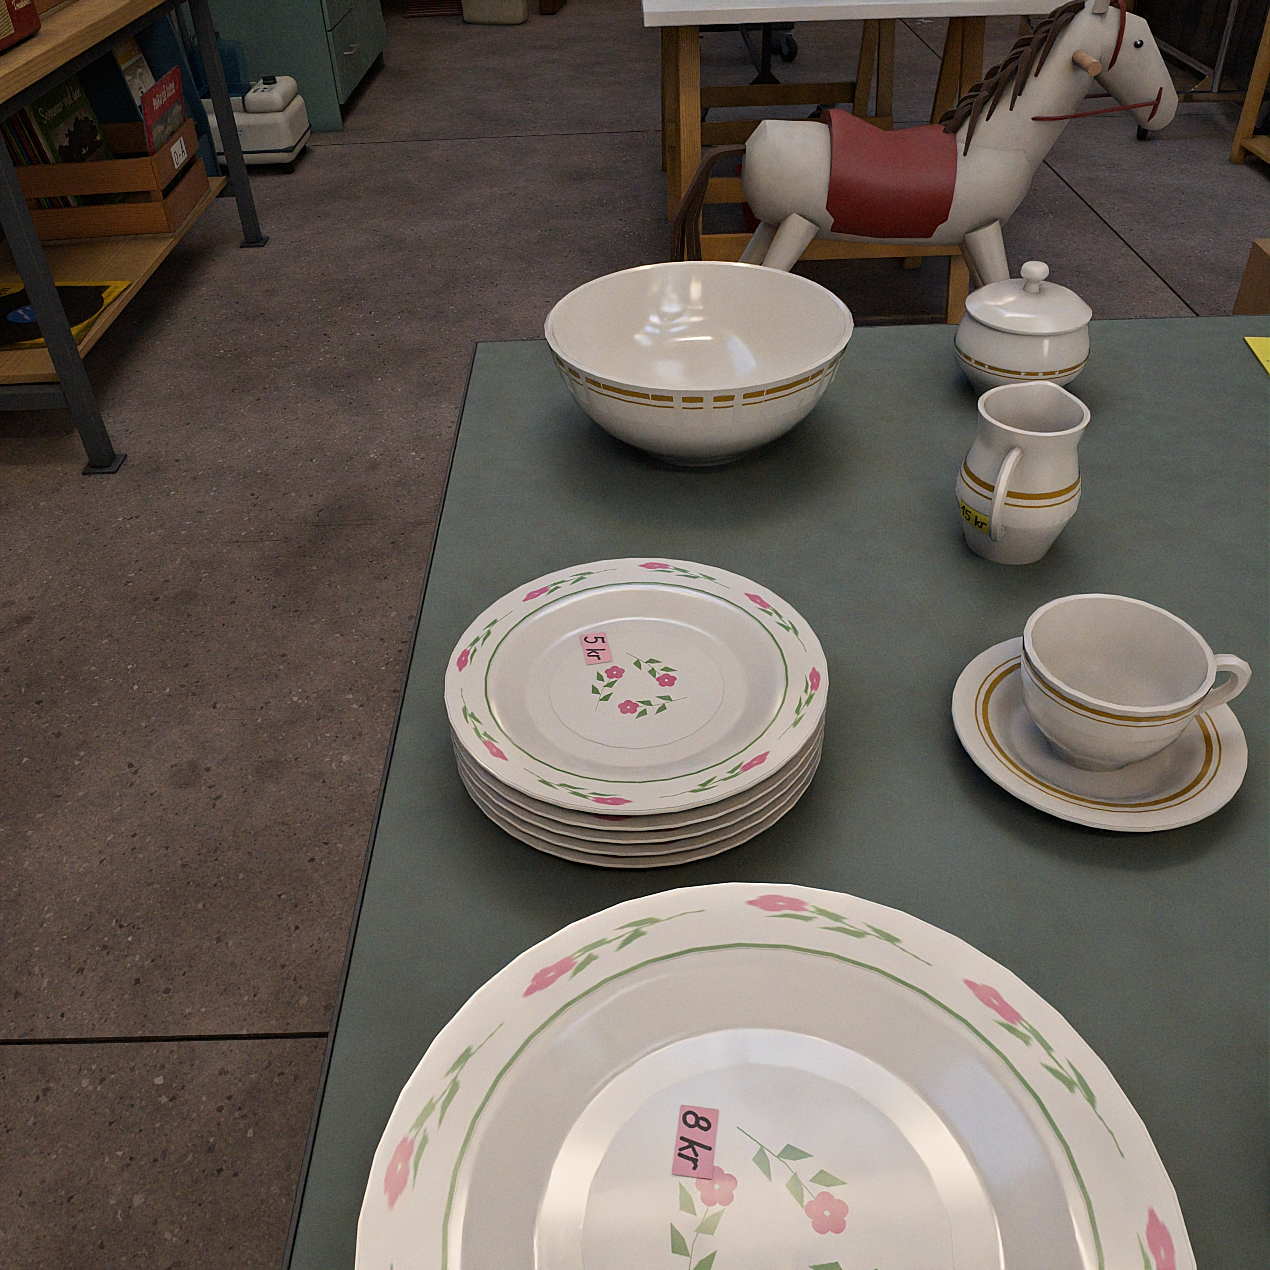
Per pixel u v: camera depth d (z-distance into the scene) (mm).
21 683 1775
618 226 3282
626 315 851
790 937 420
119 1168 1163
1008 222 3215
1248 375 873
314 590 1942
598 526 737
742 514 742
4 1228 1117
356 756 1626
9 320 2377
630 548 716
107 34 2252
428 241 3239
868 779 556
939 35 5120
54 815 1553
